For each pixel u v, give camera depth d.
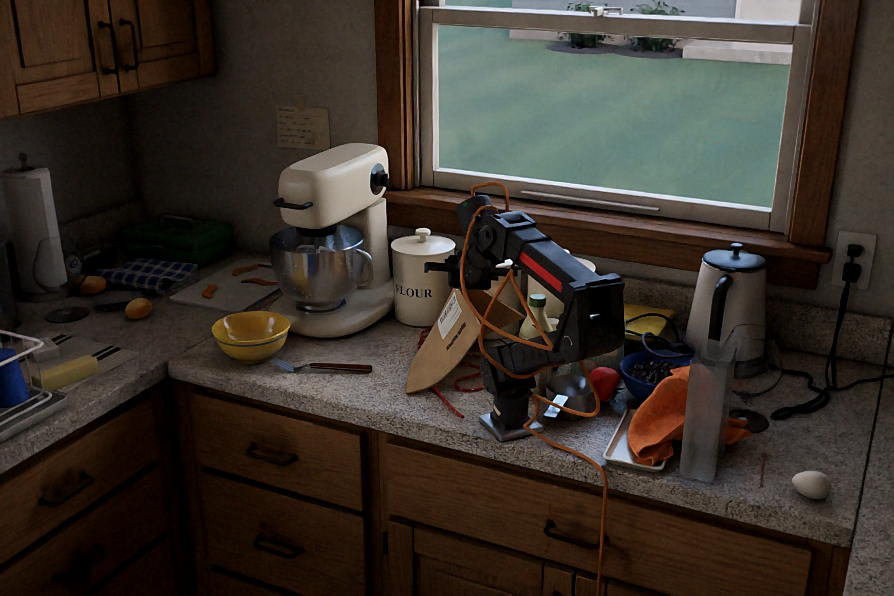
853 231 1.899
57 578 1.790
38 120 2.356
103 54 2.076
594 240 2.130
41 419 1.720
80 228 2.507
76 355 1.976
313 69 2.315
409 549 1.850
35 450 1.690
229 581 2.115
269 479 1.954
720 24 1.922
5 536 1.675
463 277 1.571
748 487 1.534
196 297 2.258
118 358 1.963
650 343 1.905
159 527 2.042
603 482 1.596
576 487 1.650
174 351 2.000
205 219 2.567
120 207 2.623
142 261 2.436
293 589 2.033
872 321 1.922
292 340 2.053
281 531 1.989
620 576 1.656
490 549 1.766
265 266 2.470
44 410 1.720
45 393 1.770
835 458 1.616
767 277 1.989
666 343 1.891
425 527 1.829
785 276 1.973
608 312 1.472
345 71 2.278
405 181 2.307
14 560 1.716
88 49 2.050
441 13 2.173
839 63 1.795
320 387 1.851
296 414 1.889
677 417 1.675
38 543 1.762
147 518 2.003
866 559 1.364
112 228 2.608
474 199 1.652
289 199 1.990
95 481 1.849
